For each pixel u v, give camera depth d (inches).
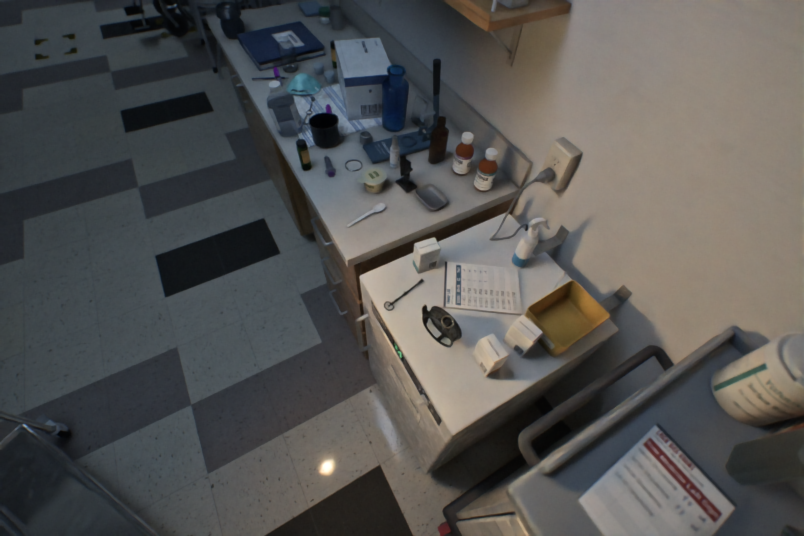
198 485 58.07
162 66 125.62
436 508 57.69
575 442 24.54
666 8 27.14
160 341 71.02
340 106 56.00
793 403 23.07
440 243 44.90
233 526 55.33
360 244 41.56
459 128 54.09
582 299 39.13
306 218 78.53
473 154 46.72
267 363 69.49
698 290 33.20
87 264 80.07
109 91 116.21
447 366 36.26
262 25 70.00
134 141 103.35
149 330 72.18
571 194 41.67
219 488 57.97
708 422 26.80
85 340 70.50
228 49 64.46
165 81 120.64
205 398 65.47
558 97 38.21
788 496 24.34
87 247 82.57
